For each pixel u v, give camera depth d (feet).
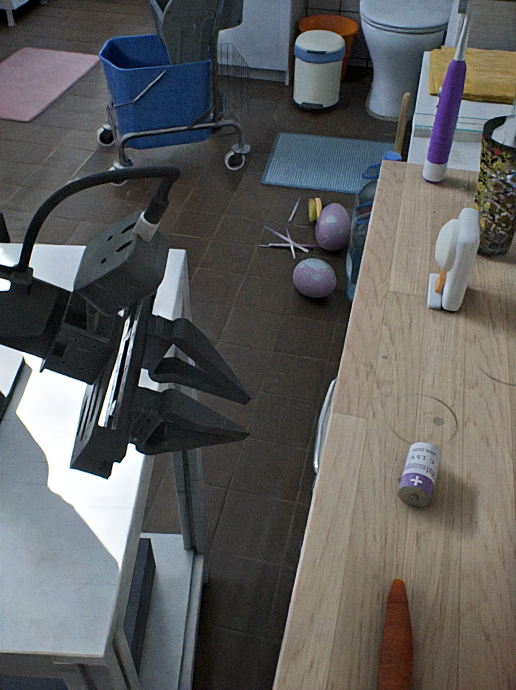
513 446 1.899
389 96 9.101
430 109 3.797
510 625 1.529
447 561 1.643
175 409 1.361
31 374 2.149
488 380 2.082
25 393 2.090
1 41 11.314
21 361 2.152
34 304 1.311
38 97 9.704
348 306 6.454
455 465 1.849
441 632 1.517
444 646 1.494
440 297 2.340
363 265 2.498
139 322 1.494
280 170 8.267
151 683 3.500
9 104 9.529
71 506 1.801
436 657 1.477
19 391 2.096
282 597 4.358
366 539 1.684
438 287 2.330
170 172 1.090
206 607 4.304
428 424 1.953
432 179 2.910
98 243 1.256
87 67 10.507
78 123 9.157
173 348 2.450
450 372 2.105
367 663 1.466
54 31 11.672
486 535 1.695
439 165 2.861
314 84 9.159
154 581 3.906
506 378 2.089
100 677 1.612
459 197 2.849
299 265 6.391
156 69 7.234
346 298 6.540
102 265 1.185
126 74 7.192
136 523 1.871
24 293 1.284
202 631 4.193
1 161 8.392
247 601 4.335
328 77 9.107
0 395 2.044
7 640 1.543
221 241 7.208
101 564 1.681
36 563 1.681
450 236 2.158
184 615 3.763
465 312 2.313
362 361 2.136
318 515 1.732
